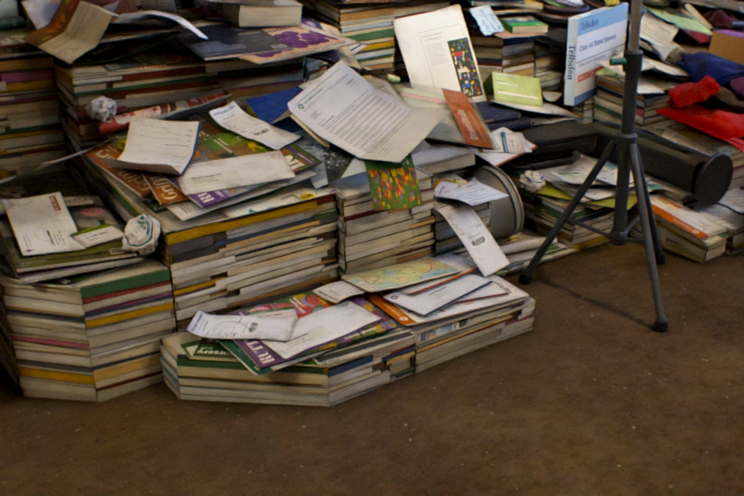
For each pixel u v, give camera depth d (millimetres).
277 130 1995
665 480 1490
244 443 1611
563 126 2559
